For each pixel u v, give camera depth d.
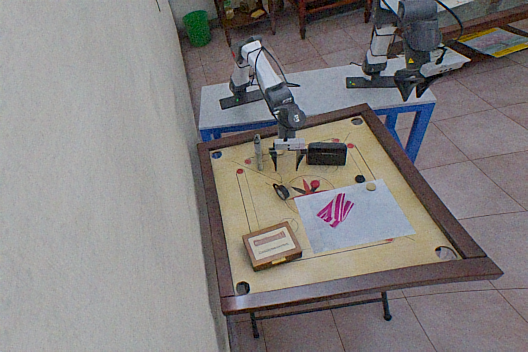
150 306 0.425
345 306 1.269
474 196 1.414
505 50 1.700
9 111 0.229
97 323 0.275
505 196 1.371
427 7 0.798
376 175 1.035
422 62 0.836
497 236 1.285
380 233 0.910
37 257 0.219
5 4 0.254
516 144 1.501
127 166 0.475
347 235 0.947
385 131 1.110
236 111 1.527
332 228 0.980
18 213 0.212
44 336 0.202
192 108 2.464
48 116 0.283
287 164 1.205
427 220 0.881
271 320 1.412
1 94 0.224
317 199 1.066
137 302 0.382
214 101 1.630
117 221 0.384
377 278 0.820
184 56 3.168
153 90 0.869
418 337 1.163
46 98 0.287
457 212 1.397
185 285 0.683
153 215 0.554
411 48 0.822
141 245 0.451
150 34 1.108
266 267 0.973
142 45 0.878
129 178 0.471
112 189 0.393
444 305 1.198
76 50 0.387
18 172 0.223
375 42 1.140
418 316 1.205
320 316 1.343
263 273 0.974
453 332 1.138
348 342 1.237
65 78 0.337
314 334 1.306
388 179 1.009
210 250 1.362
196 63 3.016
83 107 0.366
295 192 1.116
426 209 0.898
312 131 1.261
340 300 1.354
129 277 0.377
